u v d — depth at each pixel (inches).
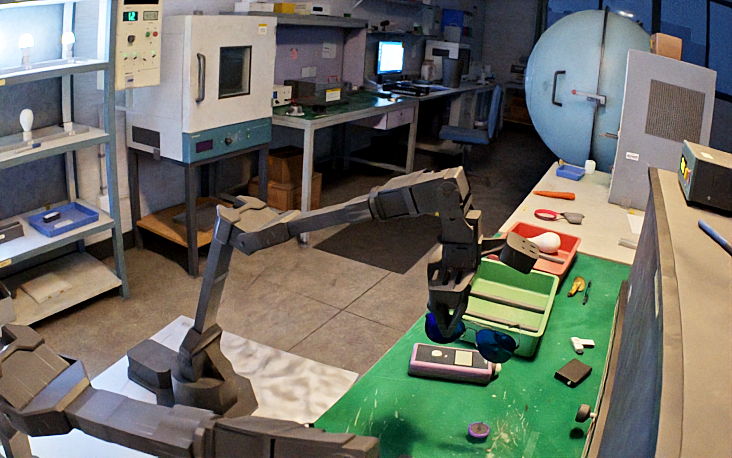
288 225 28.54
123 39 80.96
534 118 112.53
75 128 82.26
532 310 40.37
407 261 119.15
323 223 27.57
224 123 102.67
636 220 63.89
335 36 166.55
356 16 178.88
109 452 29.41
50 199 91.31
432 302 23.96
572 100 98.35
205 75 95.02
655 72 62.70
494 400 29.87
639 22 100.25
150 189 116.92
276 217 29.89
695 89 59.49
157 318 87.97
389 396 30.32
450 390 30.98
